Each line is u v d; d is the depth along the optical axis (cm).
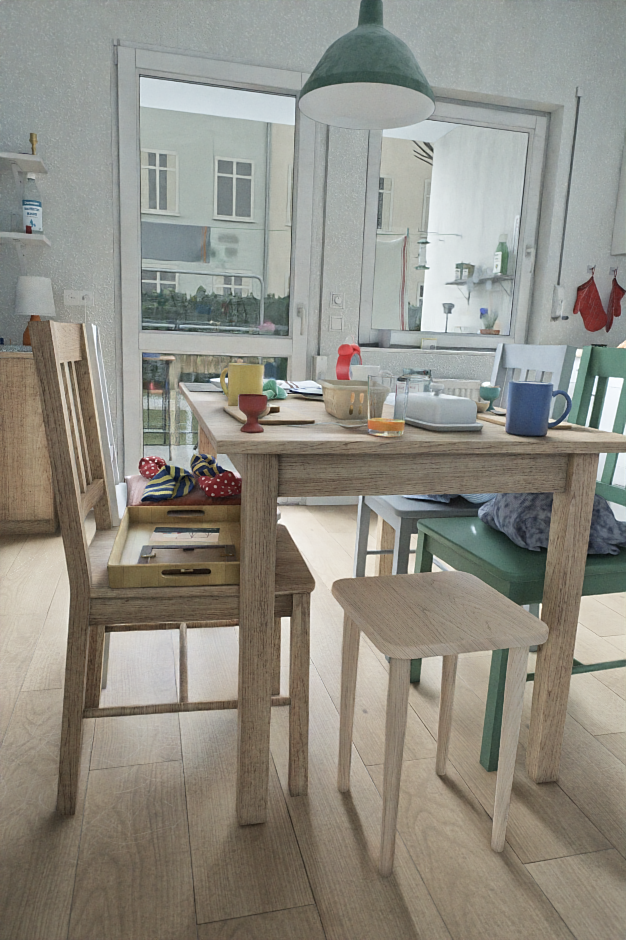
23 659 183.8
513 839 124.4
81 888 109.4
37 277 295.1
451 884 113.5
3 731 150.8
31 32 290.6
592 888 113.9
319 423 119.3
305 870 115.2
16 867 113.1
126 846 118.7
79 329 142.1
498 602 122.0
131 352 326.1
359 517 222.1
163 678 176.9
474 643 106.0
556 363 187.1
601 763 148.5
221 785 135.9
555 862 119.3
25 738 148.6
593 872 117.4
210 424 118.4
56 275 312.7
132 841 120.0
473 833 125.5
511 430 121.6
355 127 169.5
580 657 199.2
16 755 142.6
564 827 128.1
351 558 280.7
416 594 124.2
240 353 340.2
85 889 109.3
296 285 339.2
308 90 145.7
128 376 328.1
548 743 138.7
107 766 140.3
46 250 309.5
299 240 335.0
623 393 166.9
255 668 118.5
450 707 138.8
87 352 145.5
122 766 140.6
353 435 112.3
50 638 196.9
